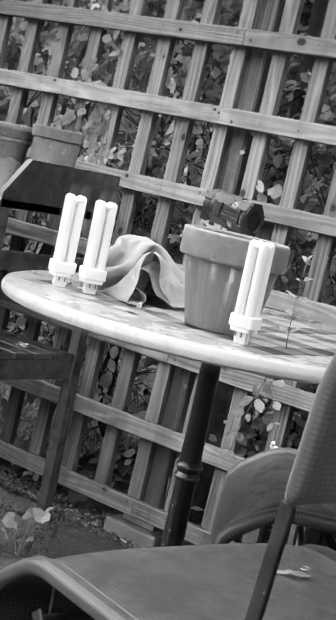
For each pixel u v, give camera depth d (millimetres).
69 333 3339
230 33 3037
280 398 2884
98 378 3627
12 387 3443
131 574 1341
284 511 1007
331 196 2862
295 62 3264
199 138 3485
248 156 3068
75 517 3243
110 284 1784
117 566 1357
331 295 3329
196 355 1472
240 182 3069
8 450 3408
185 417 3133
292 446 3410
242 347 1519
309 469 994
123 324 1505
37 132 2930
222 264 1569
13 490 3336
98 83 3303
